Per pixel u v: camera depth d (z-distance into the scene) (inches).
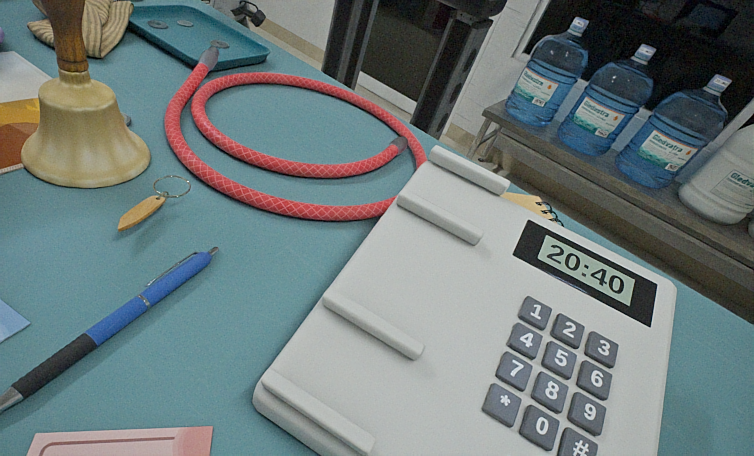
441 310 8.97
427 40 99.70
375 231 9.99
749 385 12.53
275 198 12.25
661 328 9.46
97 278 9.18
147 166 12.49
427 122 46.51
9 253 9.04
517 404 7.89
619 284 9.96
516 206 11.07
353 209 12.93
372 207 13.29
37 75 14.40
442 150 11.28
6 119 12.23
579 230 16.86
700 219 69.35
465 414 7.78
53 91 10.20
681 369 12.24
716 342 13.70
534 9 83.49
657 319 9.59
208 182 12.35
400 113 109.85
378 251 9.63
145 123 14.13
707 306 15.20
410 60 104.50
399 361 8.20
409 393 7.87
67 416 7.05
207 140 14.39
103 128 10.92
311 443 7.48
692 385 11.86
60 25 9.35
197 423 7.53
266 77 18.75
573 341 8.82
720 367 12.80
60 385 7.37
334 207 12.71
